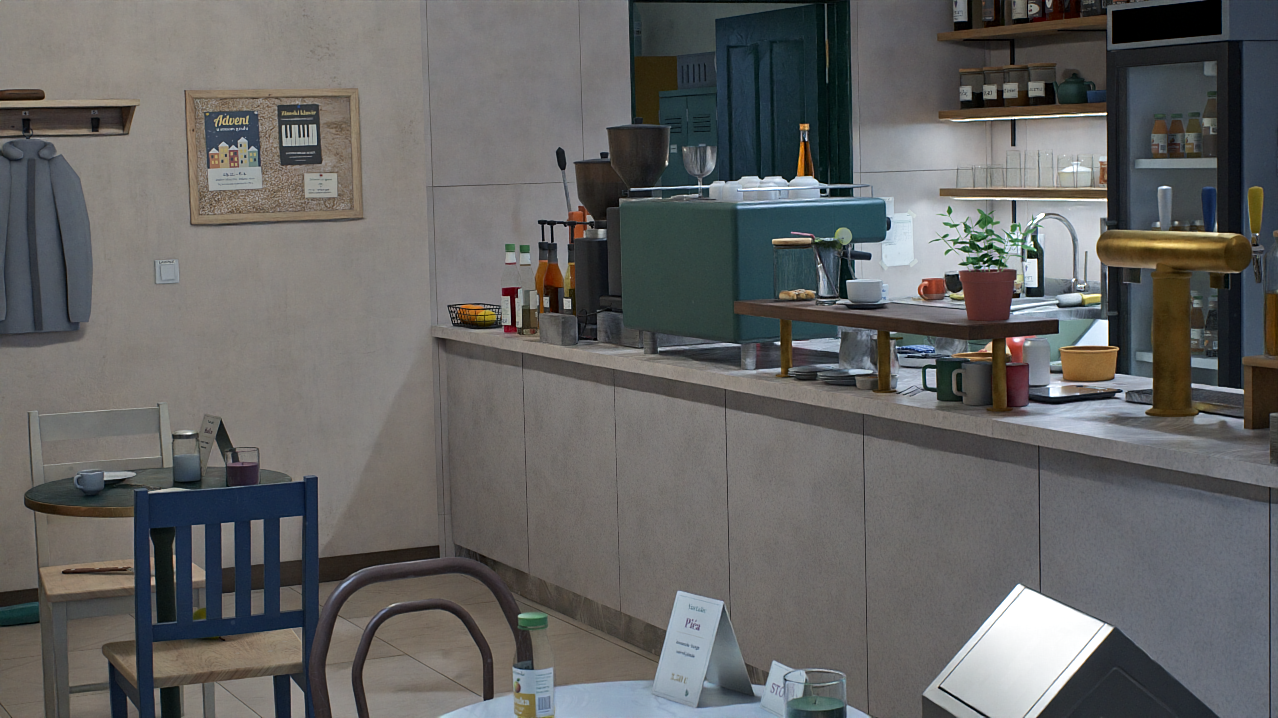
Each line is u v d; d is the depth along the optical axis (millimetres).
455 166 8031
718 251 6076
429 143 7982
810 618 5743
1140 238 4873
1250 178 6857
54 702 5909
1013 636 2975
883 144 8810
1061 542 4735
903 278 8896
